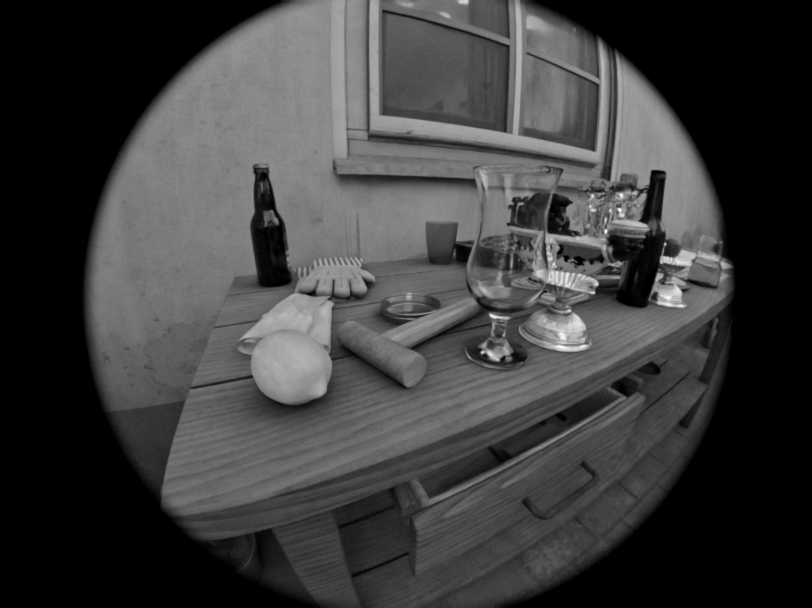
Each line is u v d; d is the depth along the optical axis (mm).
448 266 708
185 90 476
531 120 899
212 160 549
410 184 754
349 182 687
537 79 857
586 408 512
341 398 244
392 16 624
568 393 265
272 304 455
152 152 490
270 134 580
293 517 168
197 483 157
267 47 514
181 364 645
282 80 552
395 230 778
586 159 1053
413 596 469
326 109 610
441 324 341
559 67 880
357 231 735
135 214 512
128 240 520
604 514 827
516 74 810
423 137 759
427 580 502
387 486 196
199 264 601
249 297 486
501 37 751
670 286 458
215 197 574
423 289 531
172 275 583
